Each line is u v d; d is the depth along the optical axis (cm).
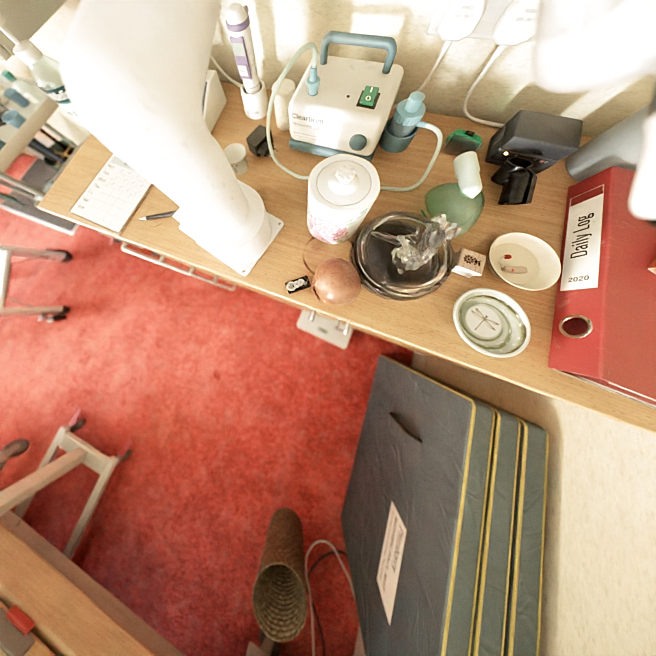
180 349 117.4
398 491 59.9
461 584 38.6
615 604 31.8
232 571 88.2
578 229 29.6
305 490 93.2
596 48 10.0
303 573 71.6
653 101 10.6
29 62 35.4
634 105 32.0
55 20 53.2
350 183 25.2
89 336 125.9
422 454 55.7
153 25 12.1
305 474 94.8
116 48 10.8
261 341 113.7
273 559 71.3
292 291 32.6
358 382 102.9
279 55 42.7
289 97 37.2
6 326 134.3
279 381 107.0
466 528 40.6
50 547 83.6
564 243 30.8
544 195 33.7
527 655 35.4
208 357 114.5
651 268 24.5
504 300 28.3
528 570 38.1
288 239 36.6
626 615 30.7
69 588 65.3
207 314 121.5
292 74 45.2
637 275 24.7
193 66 14.6
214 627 84.0
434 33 30.4
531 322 28.8
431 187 36.3
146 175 16.9
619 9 8.7
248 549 89.6
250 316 118.3
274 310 117.7
